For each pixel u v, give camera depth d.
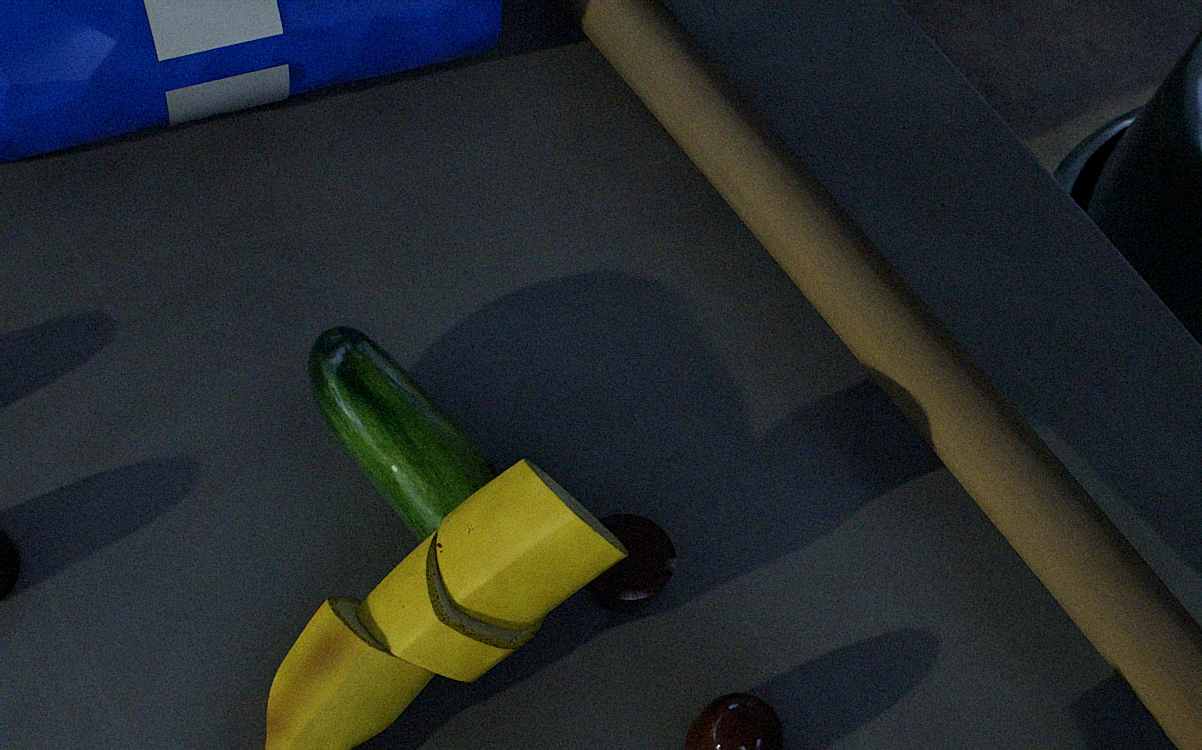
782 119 0.599
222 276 0.518
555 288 0.545
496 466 0.510
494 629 0.450
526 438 0.517
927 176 0.602
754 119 0.552
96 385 0.492
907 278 0.579
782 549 0.520
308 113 0.555
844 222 0.538
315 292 0.524
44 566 0.463
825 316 0.539
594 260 0.553
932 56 0.631
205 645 0.464
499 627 0.451
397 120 0.561
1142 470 0.565
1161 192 0.789
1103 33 1.745
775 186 0.540
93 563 0.467
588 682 0.486
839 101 0.610
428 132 0.562
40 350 0.492
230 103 0.524
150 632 0.462
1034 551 0.504
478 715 0.474
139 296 0.509
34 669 0.449
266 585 0.476
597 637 0.493
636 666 0.492
